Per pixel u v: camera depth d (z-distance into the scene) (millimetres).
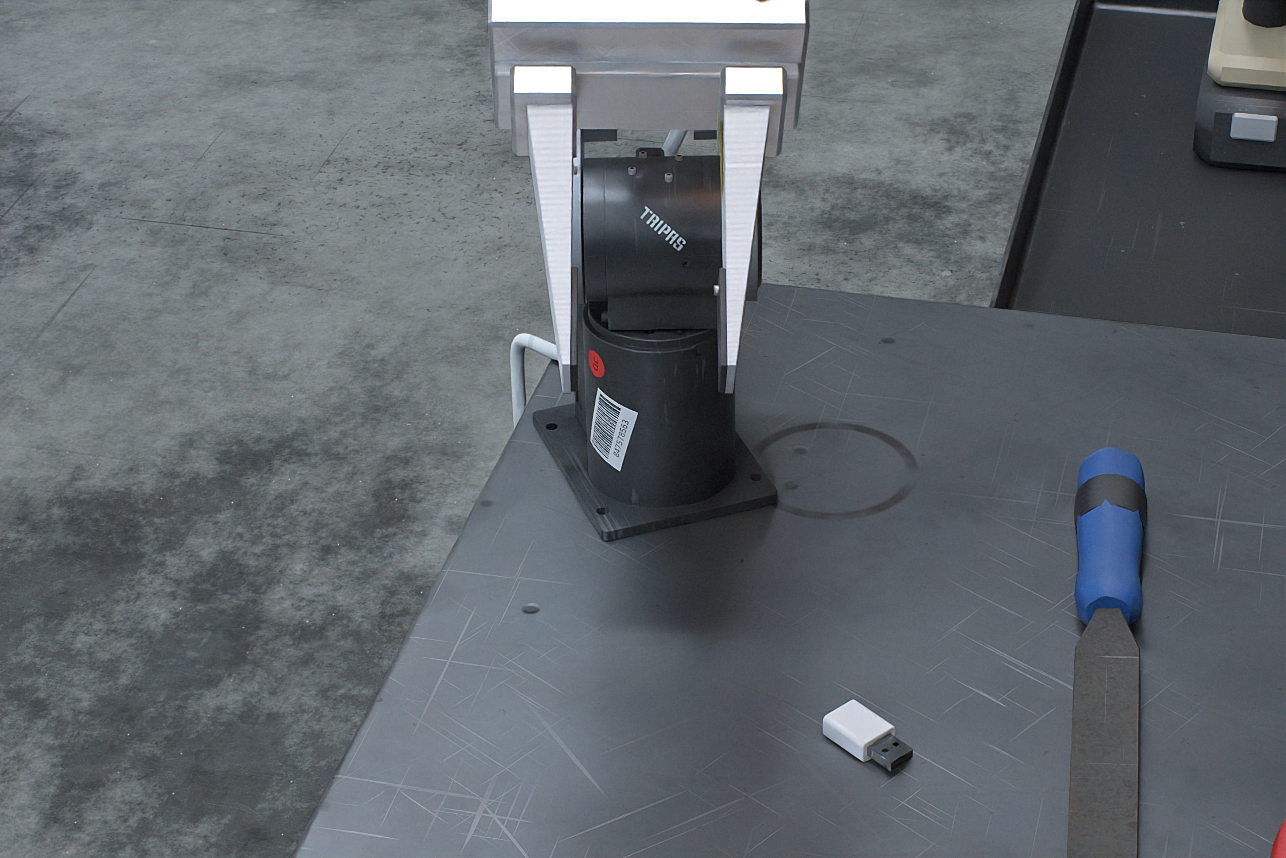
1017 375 1277
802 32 826
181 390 2999
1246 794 1032
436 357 3046
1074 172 1777
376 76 3630
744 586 1145
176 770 2473
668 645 1113
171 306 3148
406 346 3066
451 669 1103
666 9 825
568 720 1075
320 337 3086
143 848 2387
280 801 2435
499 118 869
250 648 2618
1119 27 1955
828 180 3368
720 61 840
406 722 1076
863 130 3476
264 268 3216
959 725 1068
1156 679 1089
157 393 2995
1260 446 1224
